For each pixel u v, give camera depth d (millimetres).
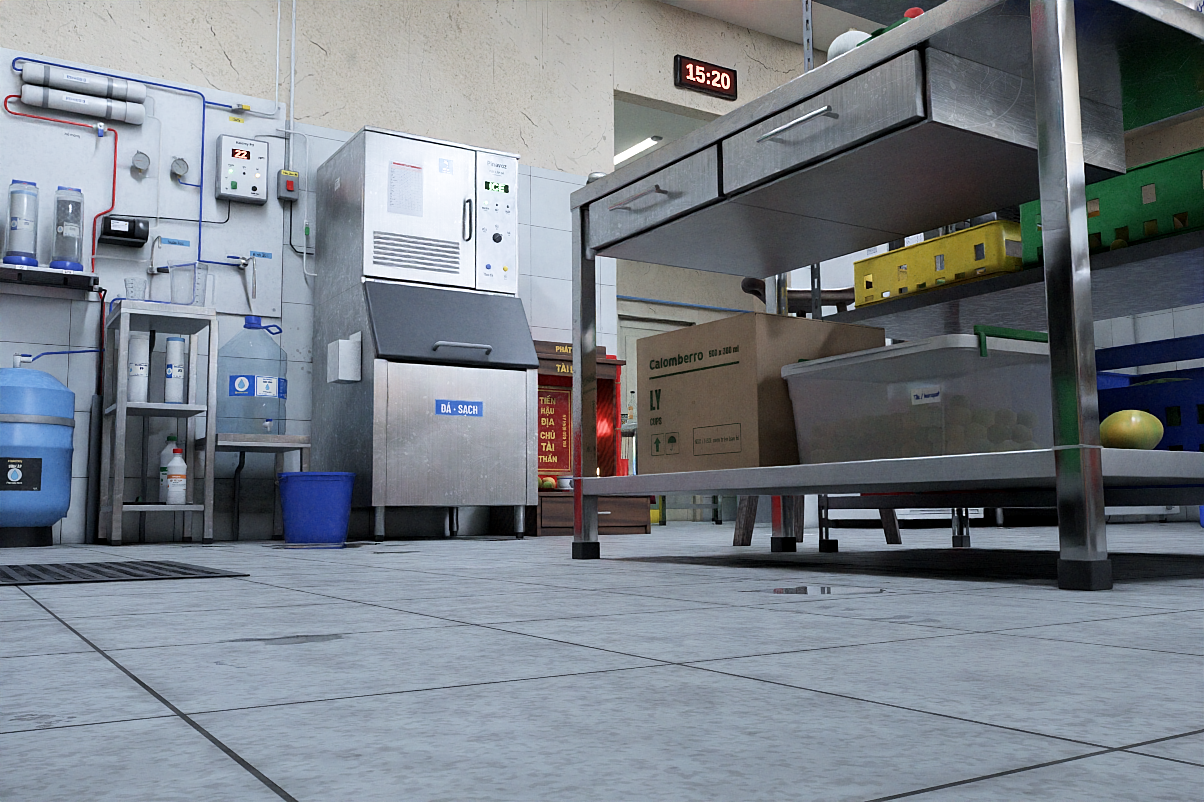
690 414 2122
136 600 1238
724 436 2033
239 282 4392
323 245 4465
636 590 1322
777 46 6193
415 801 358
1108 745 433
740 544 2985
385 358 3897
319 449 4373
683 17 5832
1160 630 837
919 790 366
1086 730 463
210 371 3862
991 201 1914
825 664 669
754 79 6071
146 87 4269
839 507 2454
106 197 4149
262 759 422
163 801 361
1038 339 1677
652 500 8574
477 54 5117
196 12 4420
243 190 4364
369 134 4098
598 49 5504
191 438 4148
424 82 4951
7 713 527
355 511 4573
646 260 2336
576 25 5444
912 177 1771
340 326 4221
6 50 4011
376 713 518
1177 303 2260
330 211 4406
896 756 417
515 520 4180
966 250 2286
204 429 4273
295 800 361
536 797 362
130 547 3438
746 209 1949
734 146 1863
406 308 4036
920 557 2169
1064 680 598
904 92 1535
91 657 736
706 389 2085
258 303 4425
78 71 4139
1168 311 7658
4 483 3521
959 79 1553
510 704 539
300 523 3730
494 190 4367
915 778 383
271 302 4454
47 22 4111
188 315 3840
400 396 3914
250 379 4029
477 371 4092
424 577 1639
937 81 1526
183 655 742
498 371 4140
